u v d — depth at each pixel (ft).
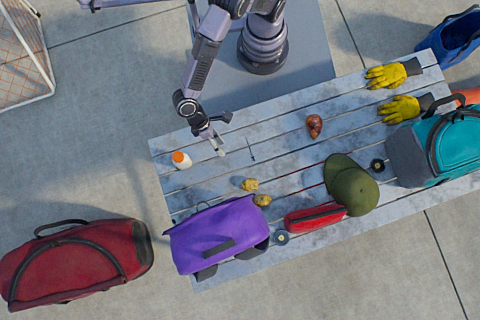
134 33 6.965
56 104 6.707
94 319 6.098
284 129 4.469
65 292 5.237
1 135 6.593
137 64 6.862
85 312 6.113
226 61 5.011
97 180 6.489
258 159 4.402
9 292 5.245
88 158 6.551
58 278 5.278
